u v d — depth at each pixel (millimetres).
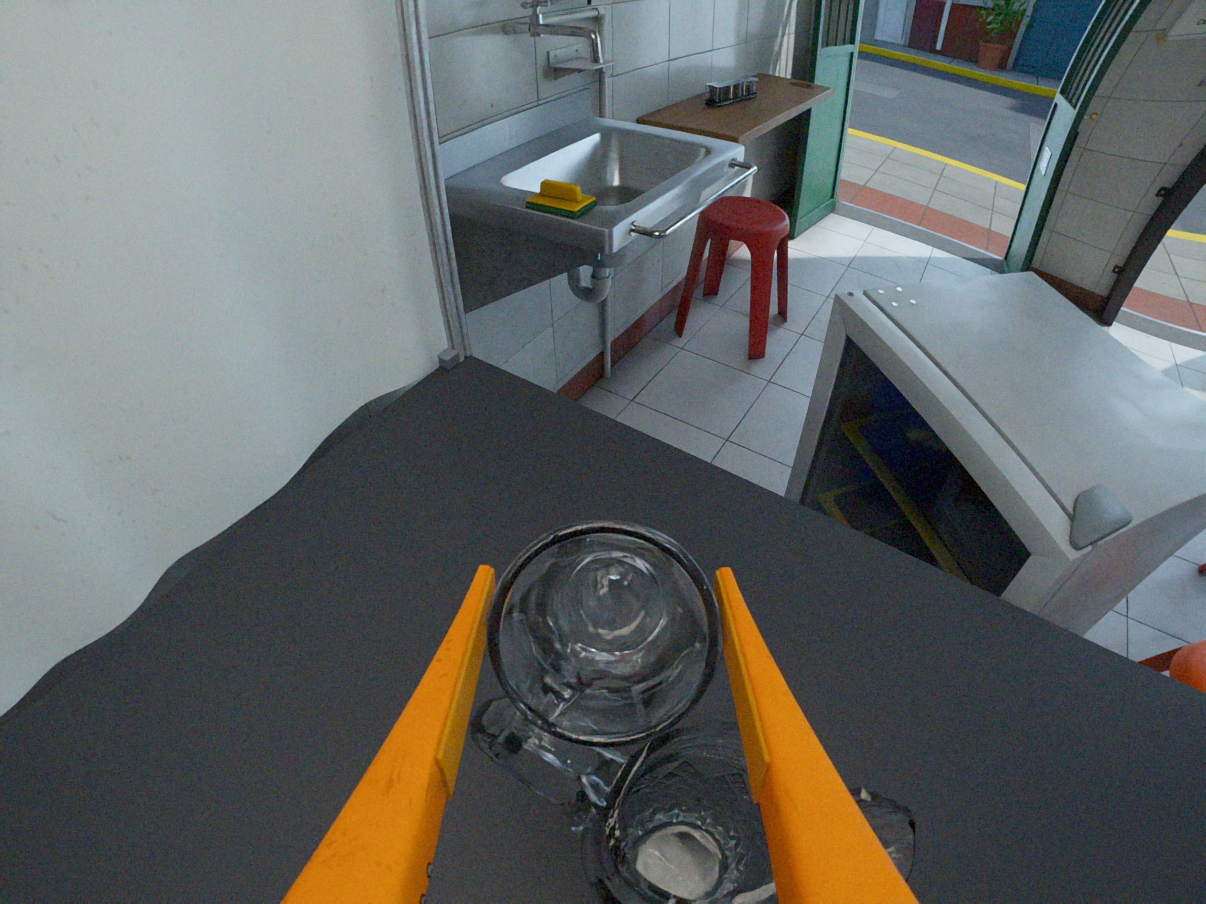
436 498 609
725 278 2514
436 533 579
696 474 626
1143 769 376
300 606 517
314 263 574
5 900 337
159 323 435
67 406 397
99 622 468
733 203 2011
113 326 401
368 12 464
